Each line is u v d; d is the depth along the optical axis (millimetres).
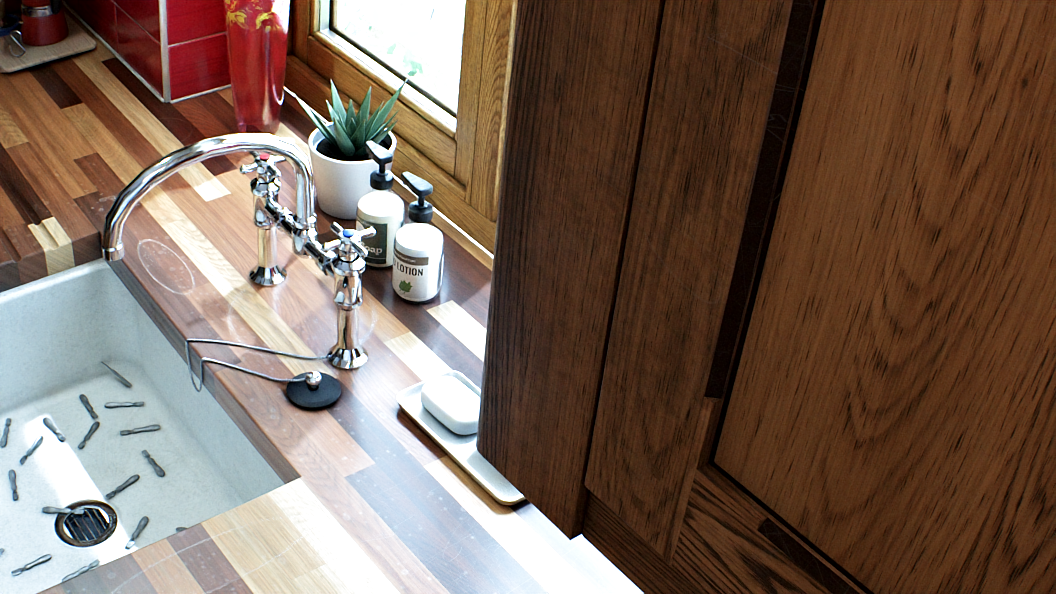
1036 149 422
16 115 1920
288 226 1517
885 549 547
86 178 1786
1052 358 444
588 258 639
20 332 1652
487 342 745
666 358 615
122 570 1208
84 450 1662
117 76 2052
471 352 1550
